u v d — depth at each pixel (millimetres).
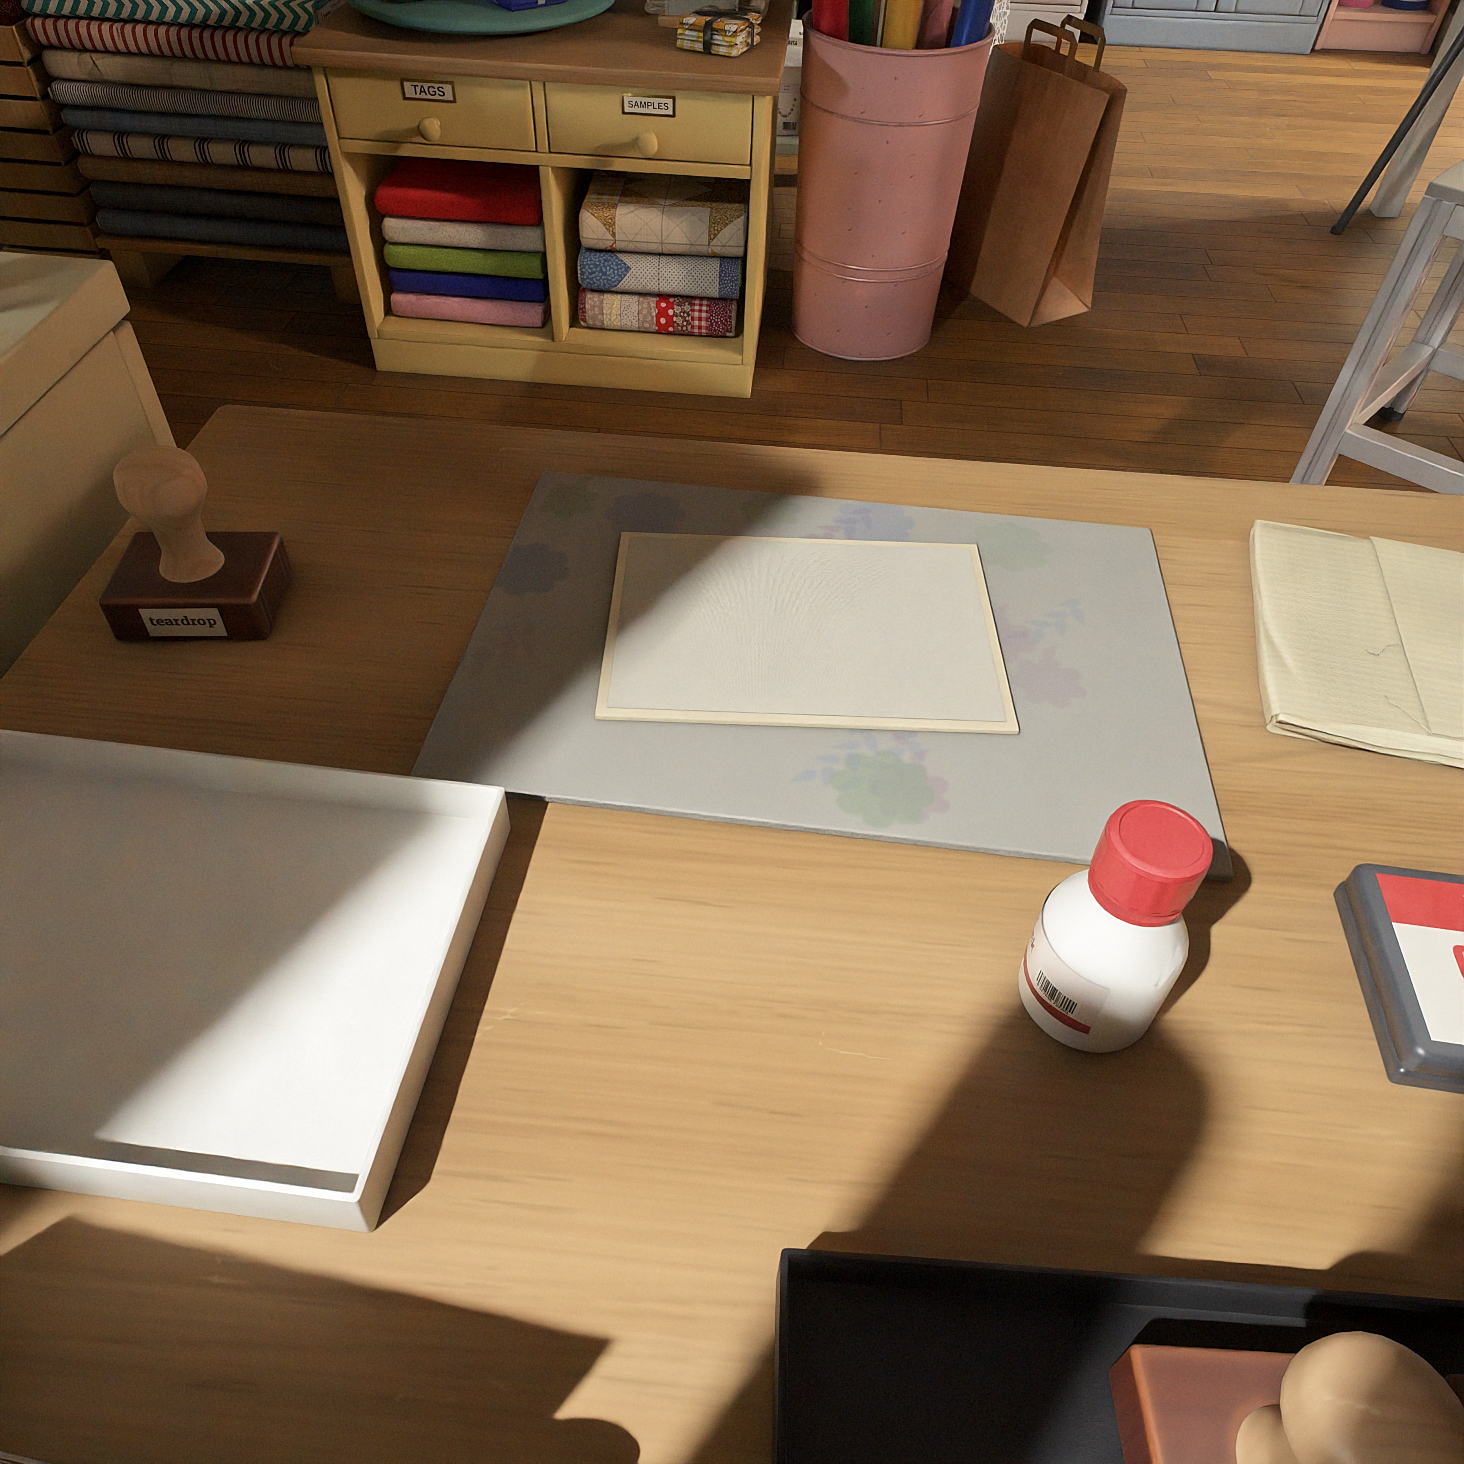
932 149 1791
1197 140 2916
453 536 474
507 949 332
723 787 374
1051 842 362
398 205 1806
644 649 418
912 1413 248
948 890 352
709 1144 293
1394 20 3445
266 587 423
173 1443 244
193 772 363
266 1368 254
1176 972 290
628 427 1865
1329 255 2427
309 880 343
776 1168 289
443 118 1667
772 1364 257
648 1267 271
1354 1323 263
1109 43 3494
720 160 1671
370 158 1832
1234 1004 326
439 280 1888
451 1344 258
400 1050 304
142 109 1945
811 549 464
